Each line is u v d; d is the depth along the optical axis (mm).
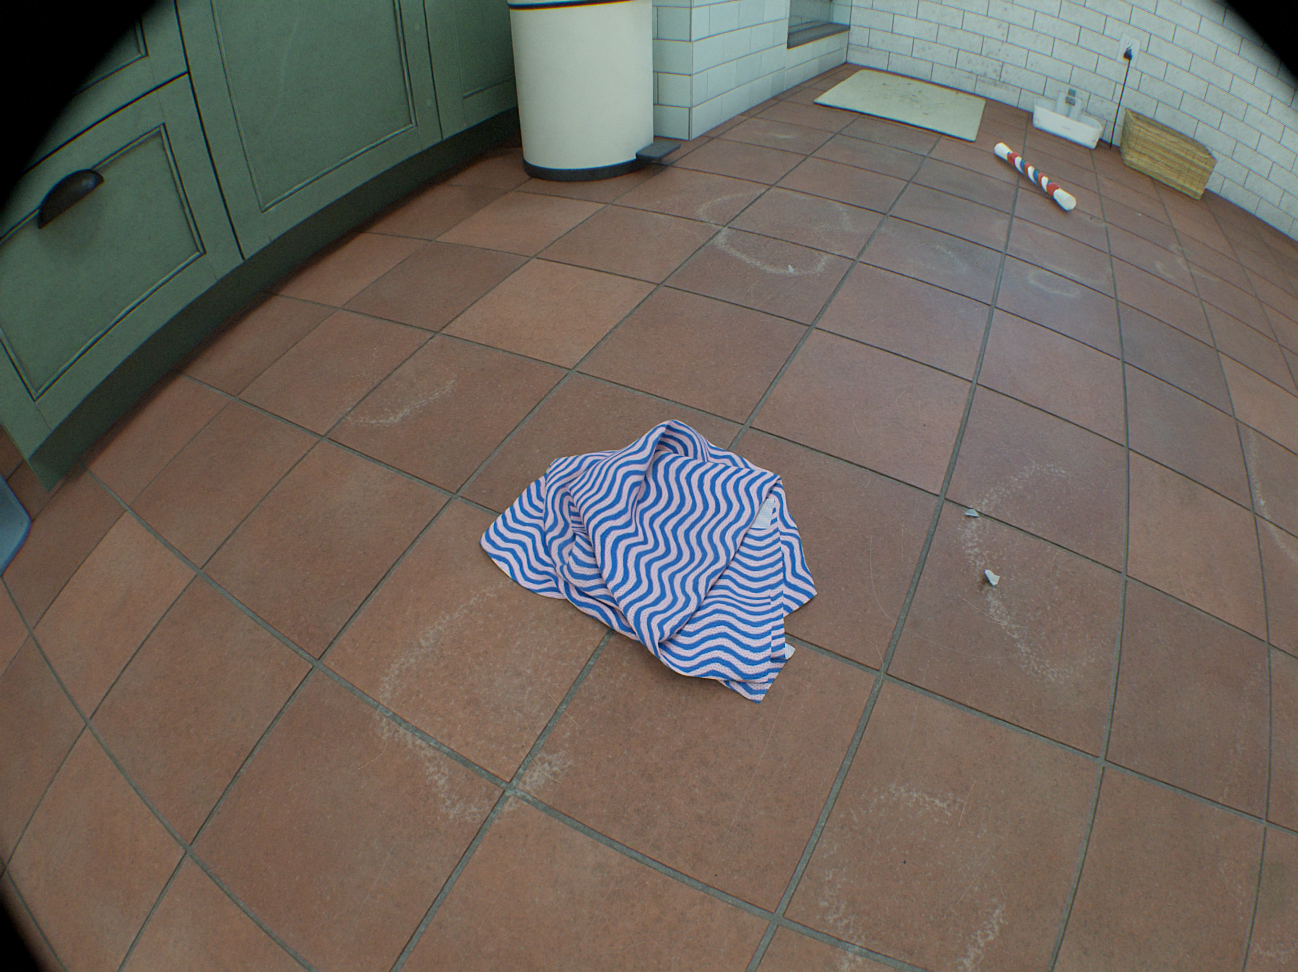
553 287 839
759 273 863
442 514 608
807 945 391
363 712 485
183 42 469
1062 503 625
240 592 548
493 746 474
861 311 813
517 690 502
